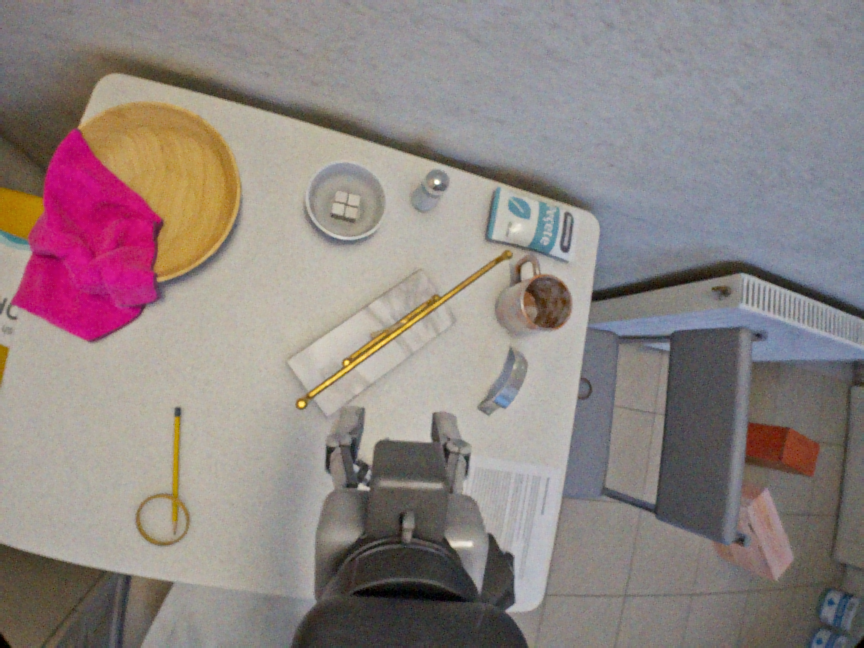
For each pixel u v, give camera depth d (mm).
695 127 523
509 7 411
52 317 524
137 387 562
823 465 1901
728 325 1026
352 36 489
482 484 673
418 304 660
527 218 693
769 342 1109
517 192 739
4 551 849
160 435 564
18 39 549
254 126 635
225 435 586
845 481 1912
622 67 456
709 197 677
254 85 617
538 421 708
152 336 573
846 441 1965
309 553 599
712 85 448
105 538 531
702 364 829
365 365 631
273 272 623
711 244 846
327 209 644
